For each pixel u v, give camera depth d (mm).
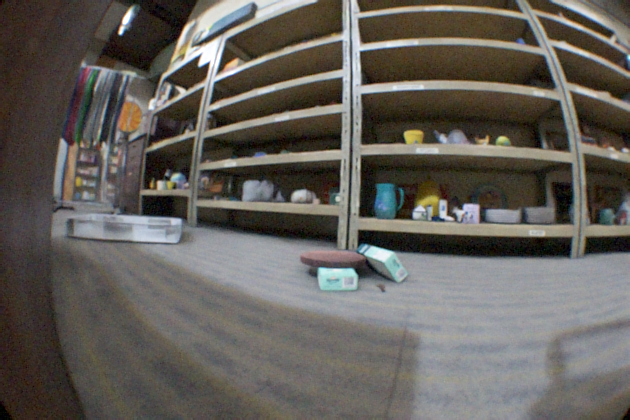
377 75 1378
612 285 203
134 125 5560
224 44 1668
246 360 231
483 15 803
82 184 4118
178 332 260
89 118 1258
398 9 987
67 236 595
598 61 370
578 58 515
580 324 164
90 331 173
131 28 3325
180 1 3050
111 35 3204
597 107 532
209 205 1515
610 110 450
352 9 1111
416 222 952
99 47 3406
